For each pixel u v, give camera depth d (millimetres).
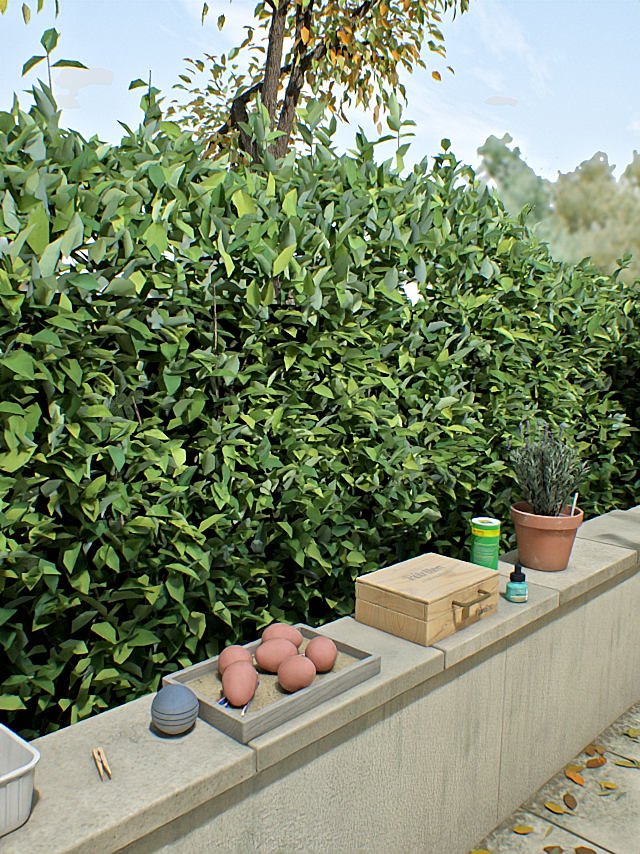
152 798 1003
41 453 1357
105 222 1302
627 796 1925
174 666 1499
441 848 1613
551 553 1969
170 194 1467
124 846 967
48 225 1186
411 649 1487
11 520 1305
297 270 1649
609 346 2791
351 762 1349
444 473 2232
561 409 2828
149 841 1033
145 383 1585
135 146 1548
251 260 1660
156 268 1588
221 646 1701
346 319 1831
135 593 1442
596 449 3053
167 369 1551
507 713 1771
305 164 1923
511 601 1762
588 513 2960
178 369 1575
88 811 974
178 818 1067
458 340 2252
